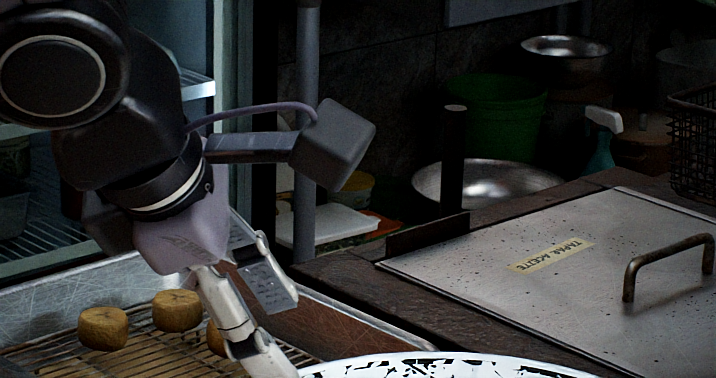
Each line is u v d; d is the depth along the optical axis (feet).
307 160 2.163
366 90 12.584
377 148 12.830
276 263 2.587
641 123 12.281
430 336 4.615
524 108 12.230
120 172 2.188
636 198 5.619
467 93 12.820
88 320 4.373
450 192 6.165
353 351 4.342
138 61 2.179
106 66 2.047
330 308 4.392
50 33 2.001
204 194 2.296
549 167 13.007
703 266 5.036
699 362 4.448
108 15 2.036
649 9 14.583
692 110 4.323
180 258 2.306
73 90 2.052
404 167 13.085
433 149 13.248
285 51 11.948
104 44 2.023
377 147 12.827
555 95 12.870
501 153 12.340
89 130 2.129
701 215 5.463
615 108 12.775
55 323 4.527
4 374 4.095
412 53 12.801
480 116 12.245
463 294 4.811
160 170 2.225
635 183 5.789
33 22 1.988
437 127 13.209
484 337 4.583
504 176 12.076
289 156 2.182
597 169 11.744
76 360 4.493
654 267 5.057
